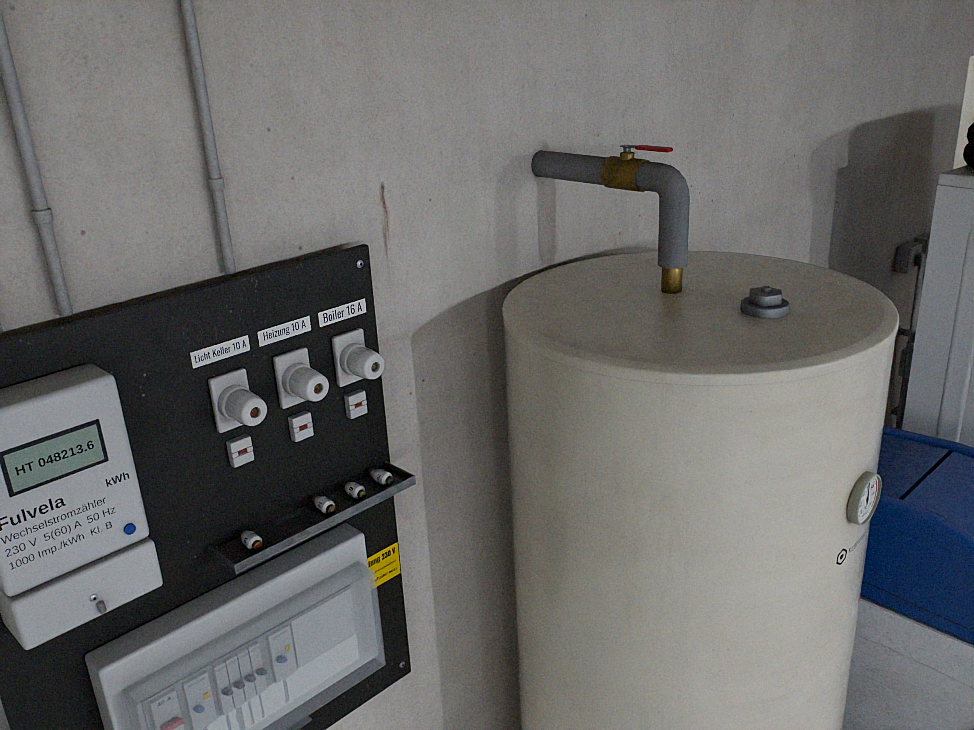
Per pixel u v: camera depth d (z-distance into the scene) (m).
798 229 2.384
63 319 1.078
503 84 1.497
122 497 1.063
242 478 1.261
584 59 1.624
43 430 0.977
